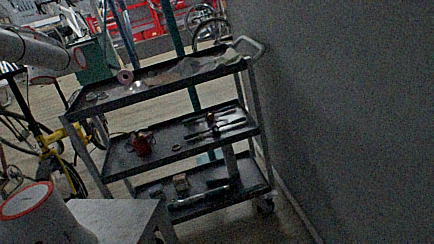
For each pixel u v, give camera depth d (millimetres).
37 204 611
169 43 6275
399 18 482
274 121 1436
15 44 685
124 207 859
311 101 928
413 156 550
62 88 5063
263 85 1428
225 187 1471
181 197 1532
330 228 1121
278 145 1503
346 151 802
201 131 1348
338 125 801
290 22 898
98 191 2100
